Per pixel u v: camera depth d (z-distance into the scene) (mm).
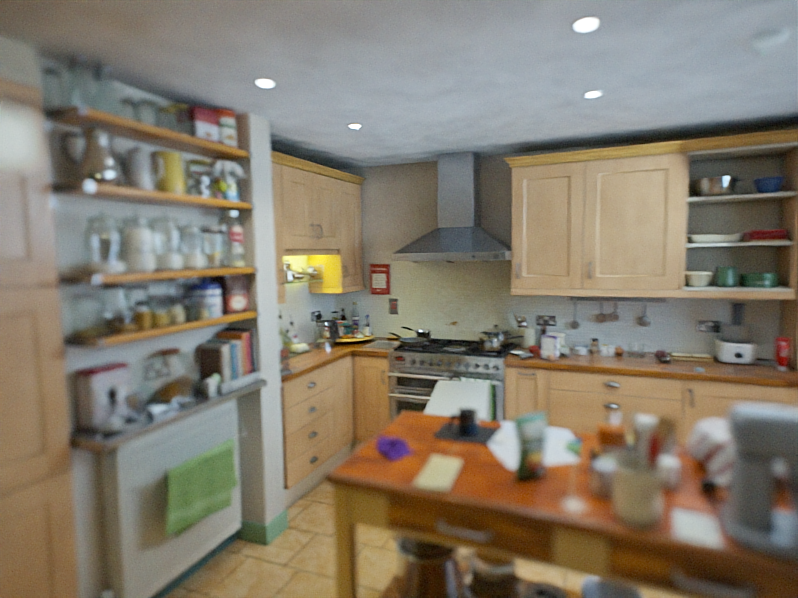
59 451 1966
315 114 2797
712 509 1541
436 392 3310
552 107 2758
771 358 3486
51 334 1927
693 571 1398
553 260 3662
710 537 1394
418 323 4465
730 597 1371
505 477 1759
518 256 3749
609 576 1485
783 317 3404
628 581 1470
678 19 1747
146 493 2292
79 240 2112
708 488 1630
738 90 2567
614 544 1471
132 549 2232
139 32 1763
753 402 3046
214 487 2506
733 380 3053
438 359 3798
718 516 1502
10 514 1818
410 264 4445
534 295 4052
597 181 3498
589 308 3901
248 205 2744
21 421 1846
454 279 4300
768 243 3172
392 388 3957
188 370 2662
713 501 1588
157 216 2465
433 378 3746
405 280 4477
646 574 1445
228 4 1571
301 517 3248
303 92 2416
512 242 3757
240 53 1945
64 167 2053
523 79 2295
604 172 3476
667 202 3347
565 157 3545
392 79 2255
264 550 2903
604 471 1604
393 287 4529
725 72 2295
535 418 1748
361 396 4074
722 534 1410
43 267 1896
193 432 2469
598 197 3504
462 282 4275
